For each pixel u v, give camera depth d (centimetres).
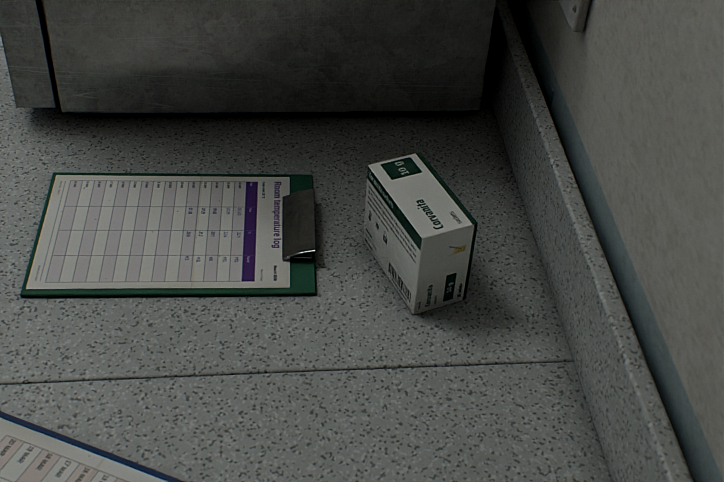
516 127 99.8
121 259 88.4
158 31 96.8
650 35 73.4
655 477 66.8
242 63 99.9
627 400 71.4
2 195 94.3
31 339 81.8
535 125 93.0
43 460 73.0
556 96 96.3
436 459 75.6
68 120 103.4
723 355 63.0
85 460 73.2
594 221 86.2
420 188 85.3
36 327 82.8
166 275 87.3
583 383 81.0
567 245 84.2
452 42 100.8
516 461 75.9
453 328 85.5
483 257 92.2
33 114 103.7
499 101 106.5
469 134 106.0
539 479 74.9
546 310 87.7
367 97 104.0
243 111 103.5
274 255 90.0
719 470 64.1
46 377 79.1
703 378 65.9
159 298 85.9
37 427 75.1
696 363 66.9
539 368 82.8
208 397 78.5
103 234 90.6
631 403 70.7
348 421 77.7
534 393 80.8
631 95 77.2
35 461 72.9
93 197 94.2
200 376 80.1
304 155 101.7
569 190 85.5
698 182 65.9
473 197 98.4
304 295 87.2
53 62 97.9
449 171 101.2
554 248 87.9
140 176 96.8
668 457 65.9
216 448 75.1
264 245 90.8
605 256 83.7
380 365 82.0
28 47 96.7
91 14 95.0
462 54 101.8
